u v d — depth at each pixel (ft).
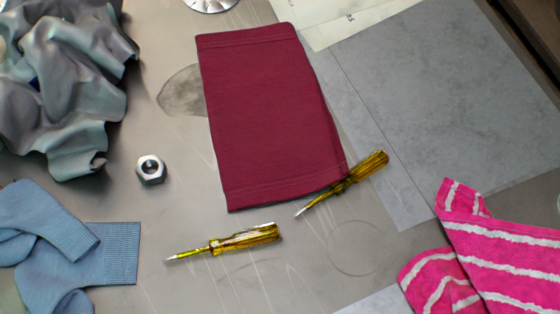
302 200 2.808
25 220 2.701
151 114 2.987
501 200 2.802
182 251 2.718
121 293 2.647
